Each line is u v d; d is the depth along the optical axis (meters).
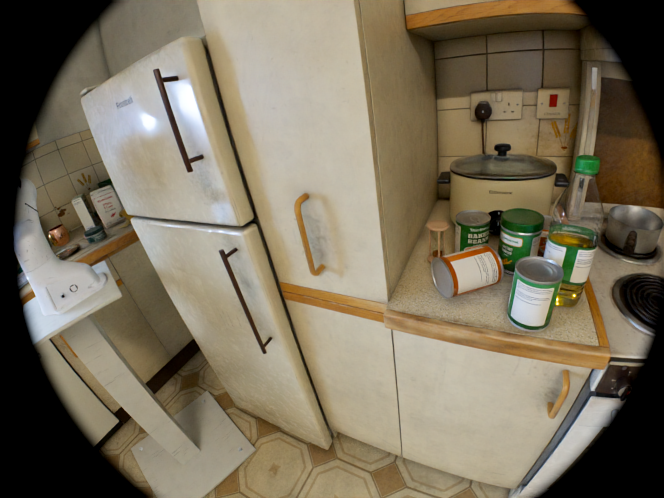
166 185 0.670
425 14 0.527
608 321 0.459
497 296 0.555
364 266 0.578
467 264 0.538
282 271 0.708
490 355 0.544
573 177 0.737
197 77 0.483
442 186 1.003
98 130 0.707
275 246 0.673
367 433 0.958
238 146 0.572
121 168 0.738
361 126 0.439
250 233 0.639
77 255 1.102
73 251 1.113
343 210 0.533
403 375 0.698
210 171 0.572
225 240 0.666
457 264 0.539
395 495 0.943
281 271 0.710
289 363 0.831
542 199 0.661
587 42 0.554
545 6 0.428
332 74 0.419
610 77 0.591
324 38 0.396
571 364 0.426
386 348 0.674
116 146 0.698
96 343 0.800
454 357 0.590
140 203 0.778
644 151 0.623
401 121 0.570
